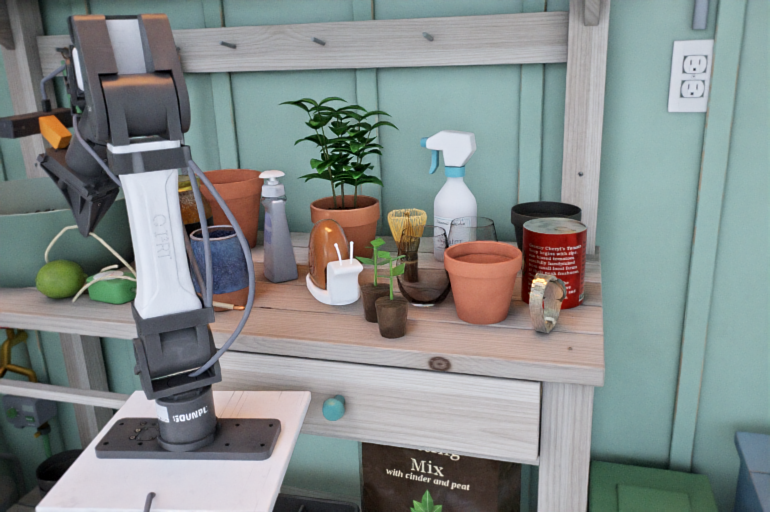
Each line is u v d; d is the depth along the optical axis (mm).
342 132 1178
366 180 1129
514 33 1129
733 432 1282
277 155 1372
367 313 925
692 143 1148
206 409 748
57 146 964
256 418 802
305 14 1268
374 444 1174
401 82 1256
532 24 1117
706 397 1276
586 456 837
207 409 750
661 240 1211
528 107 1194
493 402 834
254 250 1268
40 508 676
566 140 1124
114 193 989
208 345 747
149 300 709
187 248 774
